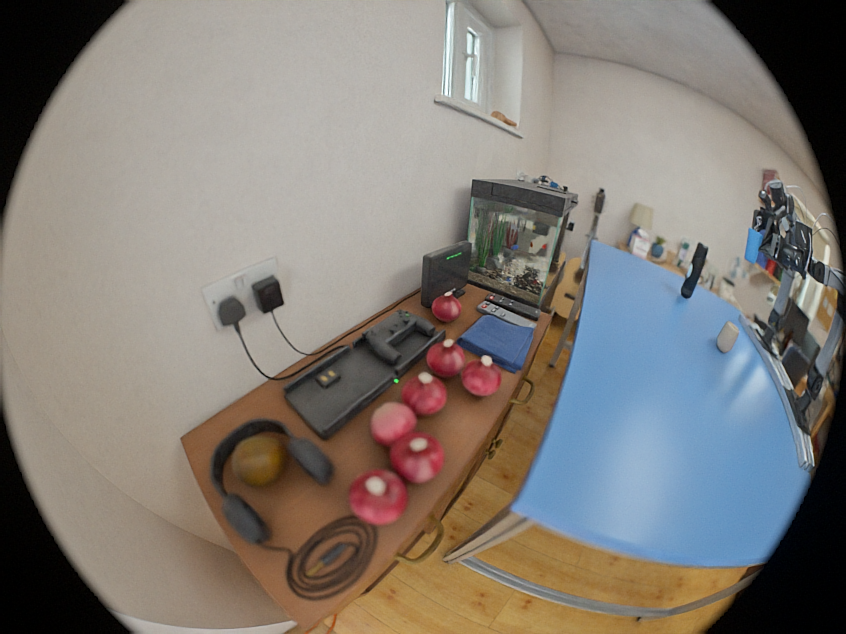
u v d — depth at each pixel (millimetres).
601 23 543
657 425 273
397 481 291
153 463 282
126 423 233
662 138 1023
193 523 365
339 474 339
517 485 966
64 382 115
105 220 155
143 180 188
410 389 416
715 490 140
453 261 710
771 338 328
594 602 332
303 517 273
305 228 462
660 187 1218
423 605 536
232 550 490
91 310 165
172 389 319
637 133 1143
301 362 535
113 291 197
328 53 307
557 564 621
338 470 345
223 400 421
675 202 1179
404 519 288
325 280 553
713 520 104
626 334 474
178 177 234
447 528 817
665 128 963
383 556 240
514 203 727
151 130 161
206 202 289
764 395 227
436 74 530
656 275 843
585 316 529
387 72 424
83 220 120
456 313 643
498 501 909
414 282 842
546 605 471
